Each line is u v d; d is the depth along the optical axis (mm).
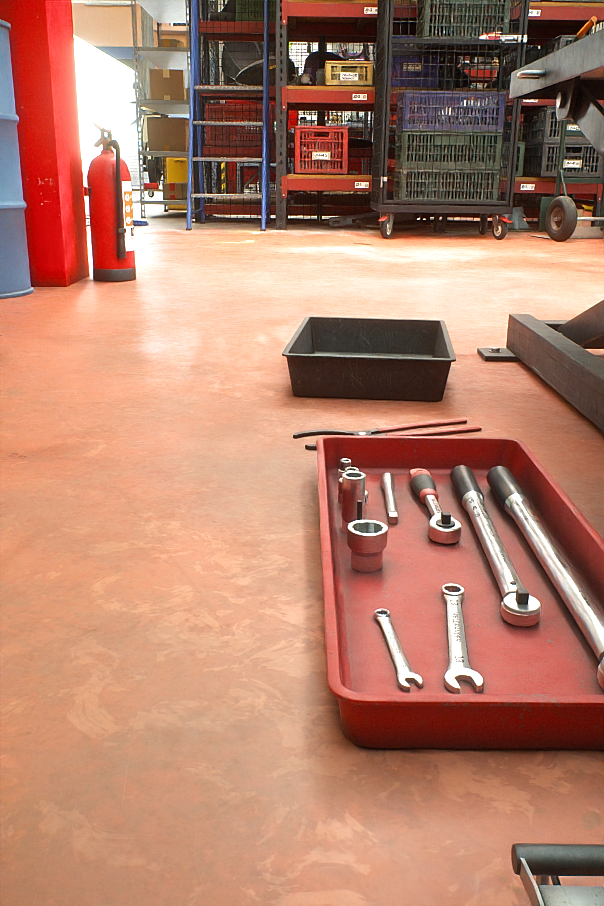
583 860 432
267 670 689
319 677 681
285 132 5594
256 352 1896
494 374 1716
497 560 836
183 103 6778
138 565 869
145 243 4655
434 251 4394
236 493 1067
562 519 916
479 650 715
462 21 4989
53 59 2727
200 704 644
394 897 475
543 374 1621
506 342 1916
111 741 602
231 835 518
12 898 471
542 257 4148
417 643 724
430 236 5430
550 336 1634
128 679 675
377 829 524
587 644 726
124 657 705
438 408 1463
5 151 2540
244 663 699
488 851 508
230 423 1361
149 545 916
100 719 625
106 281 3051
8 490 1067
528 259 4042
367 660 698
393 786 561
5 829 520
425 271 3496
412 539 929
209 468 1155
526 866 424
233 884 482
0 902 469
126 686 666
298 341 1651
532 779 569
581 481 1123
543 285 3102
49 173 2788
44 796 548
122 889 478
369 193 6496
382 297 2754
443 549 906
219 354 1871
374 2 5364
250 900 472
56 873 488
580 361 1418
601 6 5378
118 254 3028
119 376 1661
